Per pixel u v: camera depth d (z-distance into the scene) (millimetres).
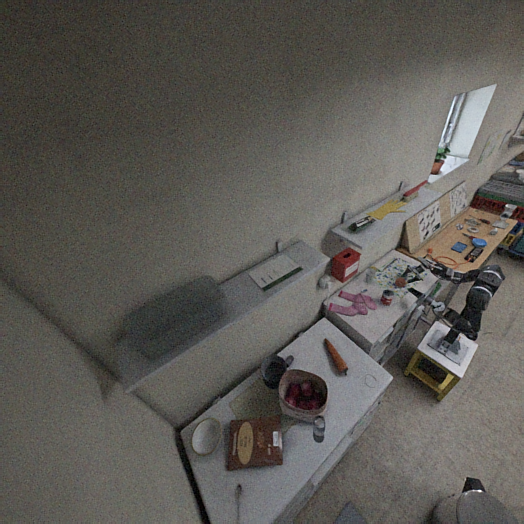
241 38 671
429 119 1544
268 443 1120
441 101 1536
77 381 661
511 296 2749
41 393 511
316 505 1555
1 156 495
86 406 641
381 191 1577
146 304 863
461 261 2036
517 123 2968
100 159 598
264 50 724
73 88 515
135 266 775
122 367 758
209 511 998
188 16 580
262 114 812
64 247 633
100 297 750
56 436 489
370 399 1284
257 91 766
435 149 1808
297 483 1046
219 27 628
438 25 1178
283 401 1163
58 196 579
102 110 559
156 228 762
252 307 912
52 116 514
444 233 2371
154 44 564
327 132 1037
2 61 444
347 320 1630
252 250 1076
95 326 782
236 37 662
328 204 1277
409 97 1298
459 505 1227
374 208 1530
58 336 688
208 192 818
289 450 1138
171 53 591
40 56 469
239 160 836
